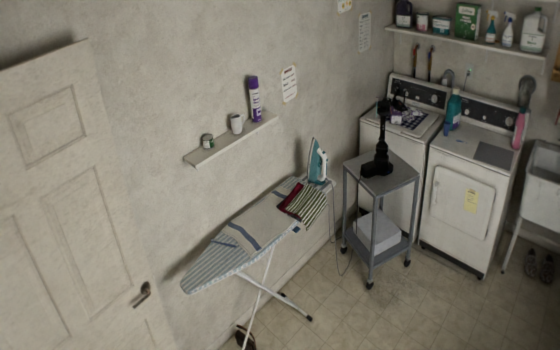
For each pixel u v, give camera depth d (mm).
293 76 2477
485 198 2432
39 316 1341
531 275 2638
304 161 2816
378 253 2838
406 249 2883
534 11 2402
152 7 1609
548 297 2482
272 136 2469
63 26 1331
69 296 1438
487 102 2745
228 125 2153
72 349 1492
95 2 1405
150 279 1794
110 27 1484
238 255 2020
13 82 1105
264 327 2694
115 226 1568
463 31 2736
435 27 2906
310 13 2448
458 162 2550
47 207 1300
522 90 2574
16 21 1198
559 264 2710
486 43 2607
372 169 2636
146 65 1665
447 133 2746
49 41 1304
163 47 1709
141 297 1768
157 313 1877
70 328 1467
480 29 2766
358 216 3610
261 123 2178
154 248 1957
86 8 1383
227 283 2491
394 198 3165
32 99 1168
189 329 2315
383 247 2838
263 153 2444
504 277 2709
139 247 1700
